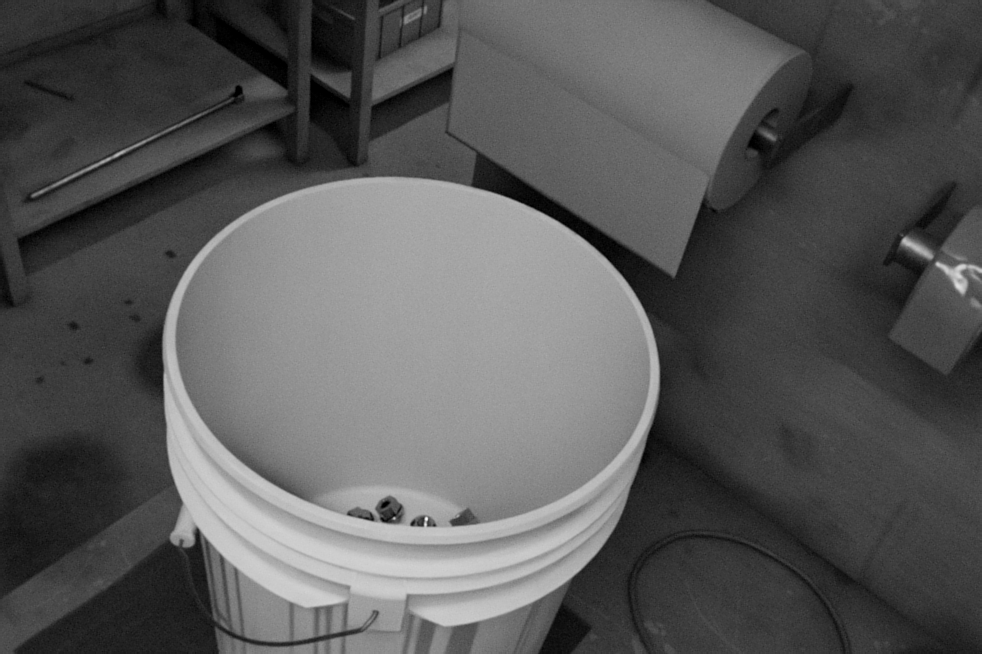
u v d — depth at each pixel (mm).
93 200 2318
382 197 766
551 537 608
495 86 796
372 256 802
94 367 2217
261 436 863
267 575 623
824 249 853
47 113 2496
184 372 666
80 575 903
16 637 857
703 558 1003
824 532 1003
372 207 769
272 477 912
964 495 877
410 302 840
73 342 2257
